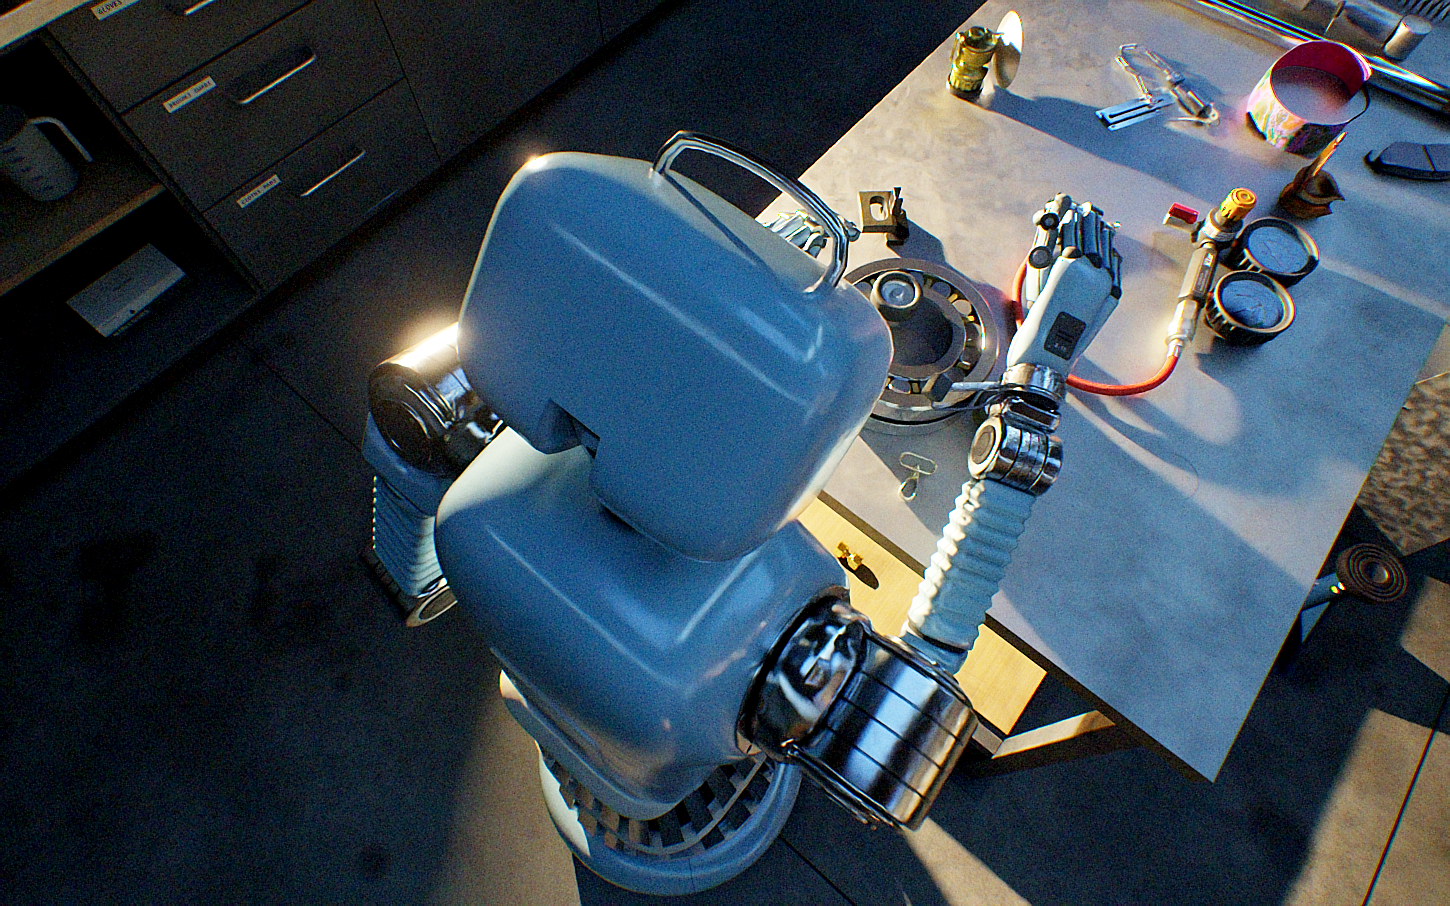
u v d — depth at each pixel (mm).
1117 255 820
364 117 1865
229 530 1798
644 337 324
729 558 351
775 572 471
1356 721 1655
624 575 449
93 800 1549
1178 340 1013
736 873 1324
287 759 1588
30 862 1500
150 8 1398
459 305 2082
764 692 479
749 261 326
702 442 323
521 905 1483
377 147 1943
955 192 1152
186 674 1657
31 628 1693
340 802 1555
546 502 468
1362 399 1009
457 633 1704
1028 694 1420
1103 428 984
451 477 569
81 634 1690
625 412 336
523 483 475
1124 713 834
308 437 1905
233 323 1997
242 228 1786
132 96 1457
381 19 1754
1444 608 1766
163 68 1470
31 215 1571
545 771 1375
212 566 1760
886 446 968
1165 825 1562
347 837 1528
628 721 451
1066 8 1339
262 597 1731
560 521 463
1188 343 1012
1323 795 1591
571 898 1489
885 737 467
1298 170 1183
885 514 928
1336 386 1017
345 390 1963
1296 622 1668
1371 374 1026
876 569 1518
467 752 1599
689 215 340
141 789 1559
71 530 1791
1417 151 1180
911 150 1187
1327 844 1552
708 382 315
